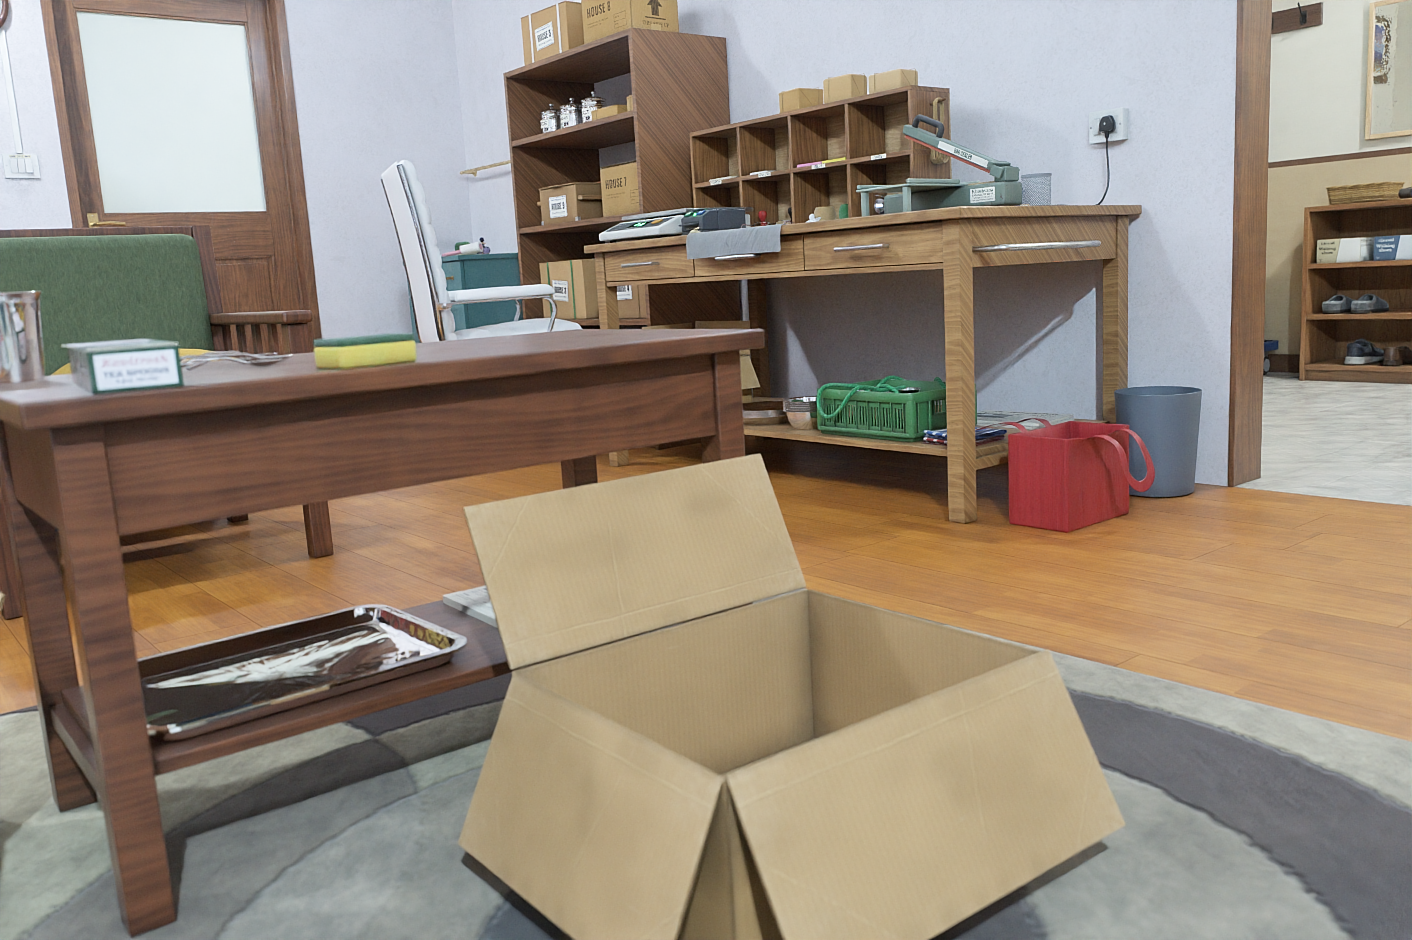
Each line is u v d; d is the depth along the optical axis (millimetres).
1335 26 5243
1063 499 2627
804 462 3816
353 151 5650
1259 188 2960
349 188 5656
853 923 950
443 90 5915
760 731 1473
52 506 1165
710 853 979
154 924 1158
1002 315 3527
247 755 1596
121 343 1180
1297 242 5521
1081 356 3333
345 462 1246
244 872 1268
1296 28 5359
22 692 1942
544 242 4922
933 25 3564
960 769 1075
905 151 3330
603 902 1014
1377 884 1113
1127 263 3127
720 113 4313
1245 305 2972
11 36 4704
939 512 2932
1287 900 1096
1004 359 3546
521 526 1312
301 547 2957
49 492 1167
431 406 1304
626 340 1474
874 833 997
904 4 3639
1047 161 3323
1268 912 1078
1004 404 3572
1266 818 1255
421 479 1305
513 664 1248
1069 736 1167
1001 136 3432
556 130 4500
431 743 1602
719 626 1414
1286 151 5496
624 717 1339
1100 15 3125
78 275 2939
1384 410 4226
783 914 921
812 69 3993
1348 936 1033
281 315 2699
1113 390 3170
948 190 2937
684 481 1456
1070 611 2054
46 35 4776
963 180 3564
